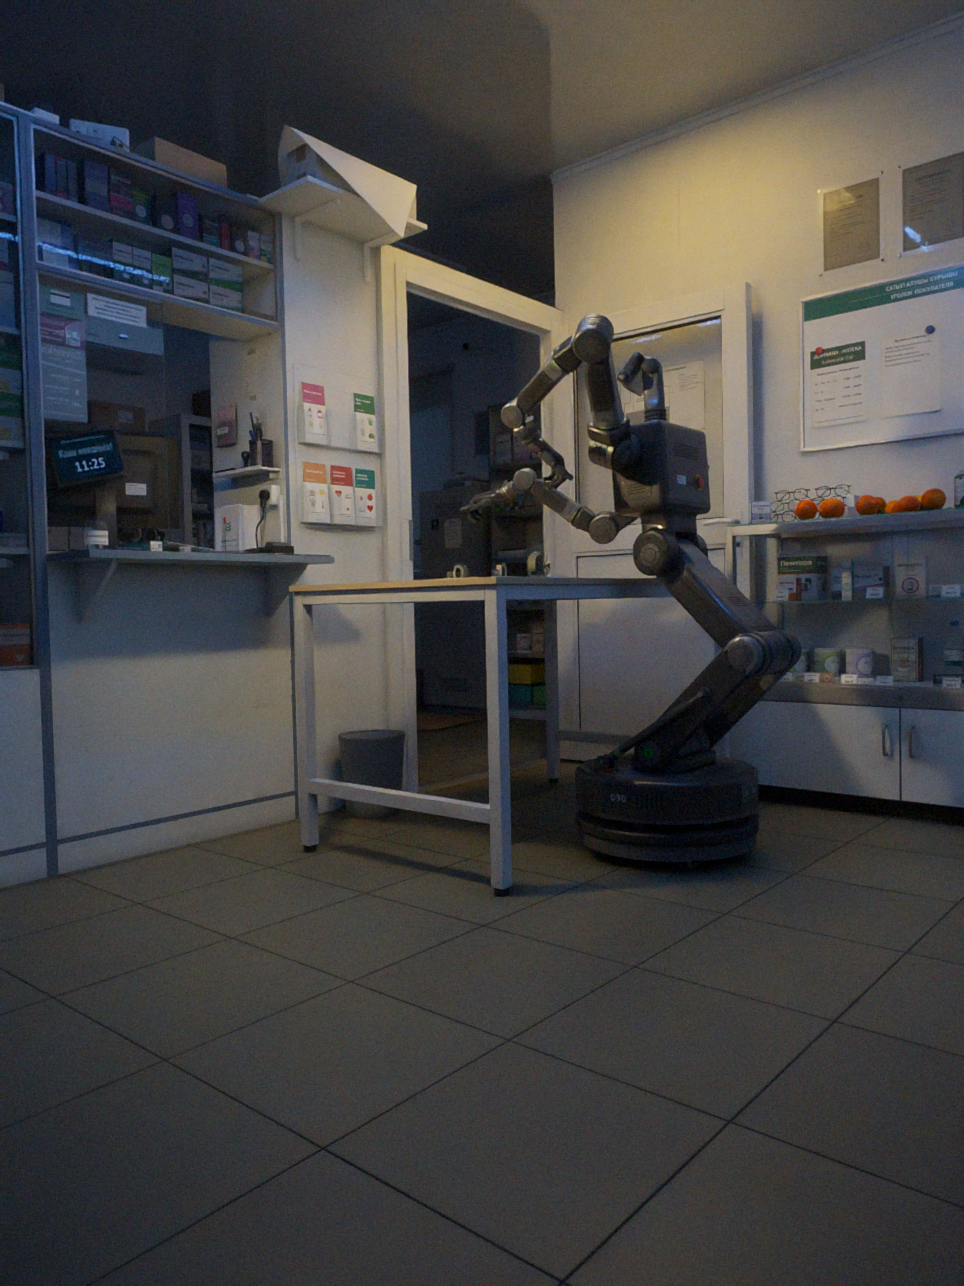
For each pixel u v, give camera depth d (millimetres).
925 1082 1412
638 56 3478
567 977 1836
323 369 3351
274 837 3009
